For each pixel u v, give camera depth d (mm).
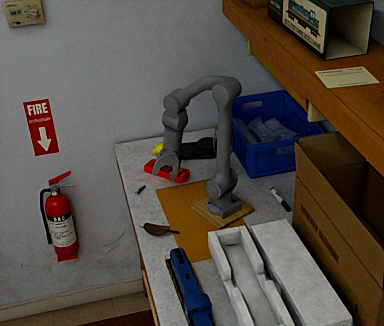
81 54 2138
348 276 1476
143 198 2020
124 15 2098
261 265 1612
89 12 2061
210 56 2273
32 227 2504
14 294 2683
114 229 2623
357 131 1264
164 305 1582
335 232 1510
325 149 1714
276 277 1584
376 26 1663
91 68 2177
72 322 2708
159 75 2263
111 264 2732
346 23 1670
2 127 2216
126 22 2114
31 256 2588
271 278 1637
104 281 2780
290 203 1951
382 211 1728
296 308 1465
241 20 1949
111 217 2581
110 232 2626
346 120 1307
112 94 2257
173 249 1648
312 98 1474
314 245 1677
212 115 2424
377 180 1727
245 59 2319
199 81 1707
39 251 2584
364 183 1812
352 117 1284
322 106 1422
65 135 2302
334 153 1728
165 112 1861
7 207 2417
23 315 2749
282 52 1634
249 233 1826
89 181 2449
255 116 2403
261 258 1624
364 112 1301
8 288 2655
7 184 2357
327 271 1612
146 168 2146
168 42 2198
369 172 1767
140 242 1817
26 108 2198
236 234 1737
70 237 2435
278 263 1602
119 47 2160
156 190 2057
